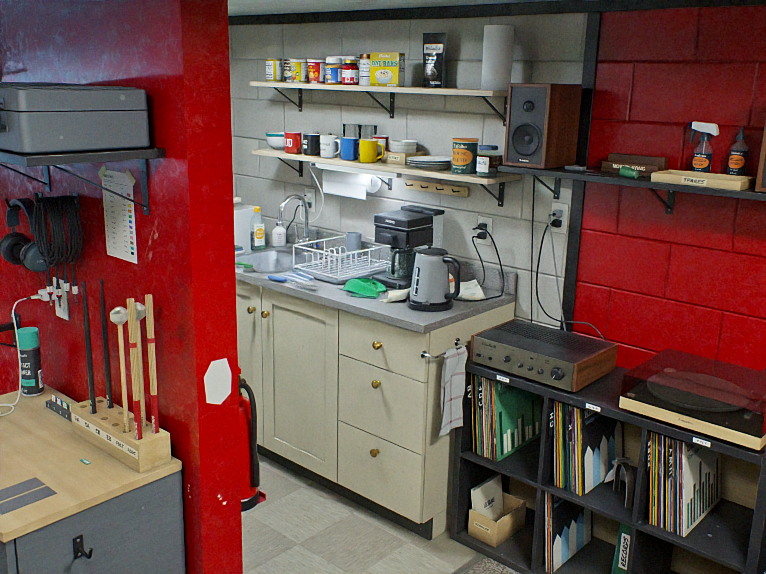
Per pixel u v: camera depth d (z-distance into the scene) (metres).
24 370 2.252
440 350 2.903
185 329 1.825
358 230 3.770
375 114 3.566
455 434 3.003
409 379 2.920
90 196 2.008
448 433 3.050
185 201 1.733
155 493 1.881
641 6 2.676
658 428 2.441
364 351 3.054
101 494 1.766
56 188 2.122
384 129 3.546
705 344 2.743
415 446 2.961
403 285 3.218
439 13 3.228
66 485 1.797
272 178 4.123
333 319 3.141
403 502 3.059
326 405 3.264
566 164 2.842
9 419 2.125
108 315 2.058
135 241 1.900
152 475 1.859
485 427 2.954
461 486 3.056
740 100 2.528
